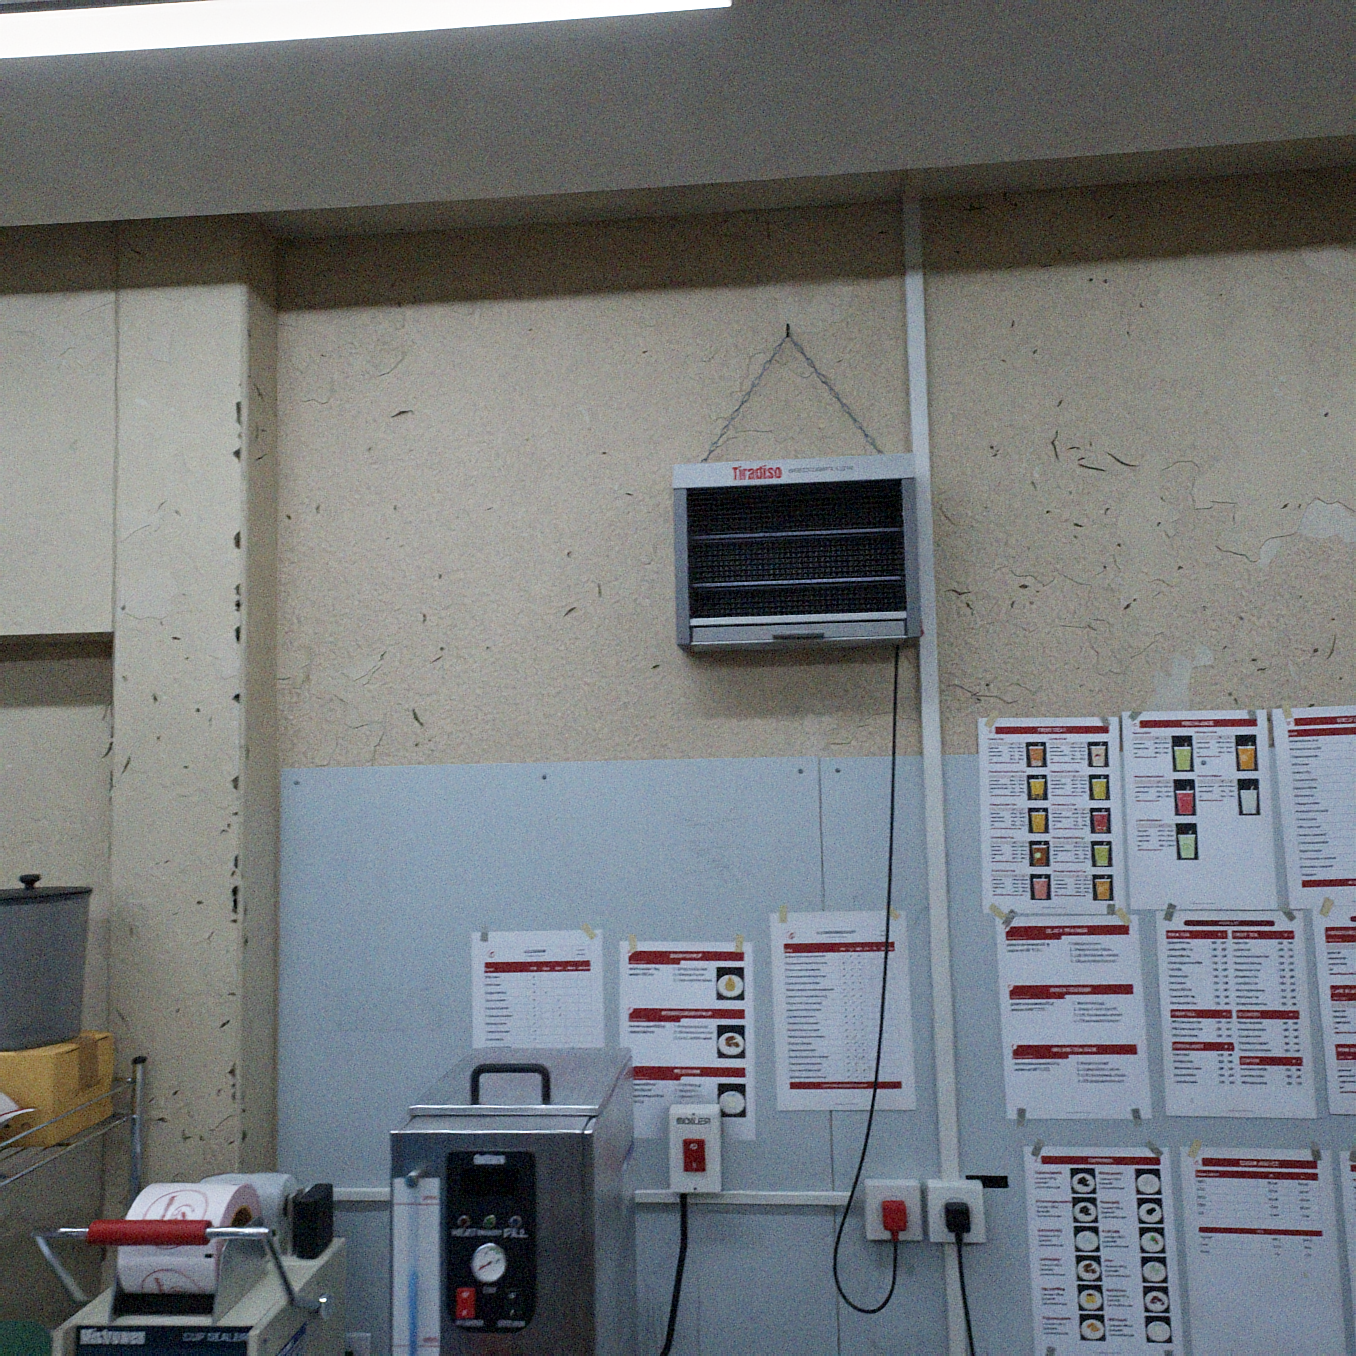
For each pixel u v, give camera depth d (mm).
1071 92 1499
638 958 1908
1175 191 1927
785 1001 1880
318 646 2004
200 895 1864
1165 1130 1815
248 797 1885
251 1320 1520
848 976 1875
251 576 1921
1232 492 1882
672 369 1984
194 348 1935
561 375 2001
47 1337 1780
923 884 1876
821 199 1961
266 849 1945
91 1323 1534
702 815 1917
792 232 1980
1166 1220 1804
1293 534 1870
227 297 1937
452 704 1975
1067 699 1882
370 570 2006
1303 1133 1797
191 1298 1542
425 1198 1359
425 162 1628
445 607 1989
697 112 1520
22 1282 1964
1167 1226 1804
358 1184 1922
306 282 2054
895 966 1869
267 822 1952
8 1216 1975
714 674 1938
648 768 1931
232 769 1875
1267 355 1894
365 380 2033
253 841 1899
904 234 1951
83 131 1542
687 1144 1825
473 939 1935
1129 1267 1804
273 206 1744
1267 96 1523
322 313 2049
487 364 2015
